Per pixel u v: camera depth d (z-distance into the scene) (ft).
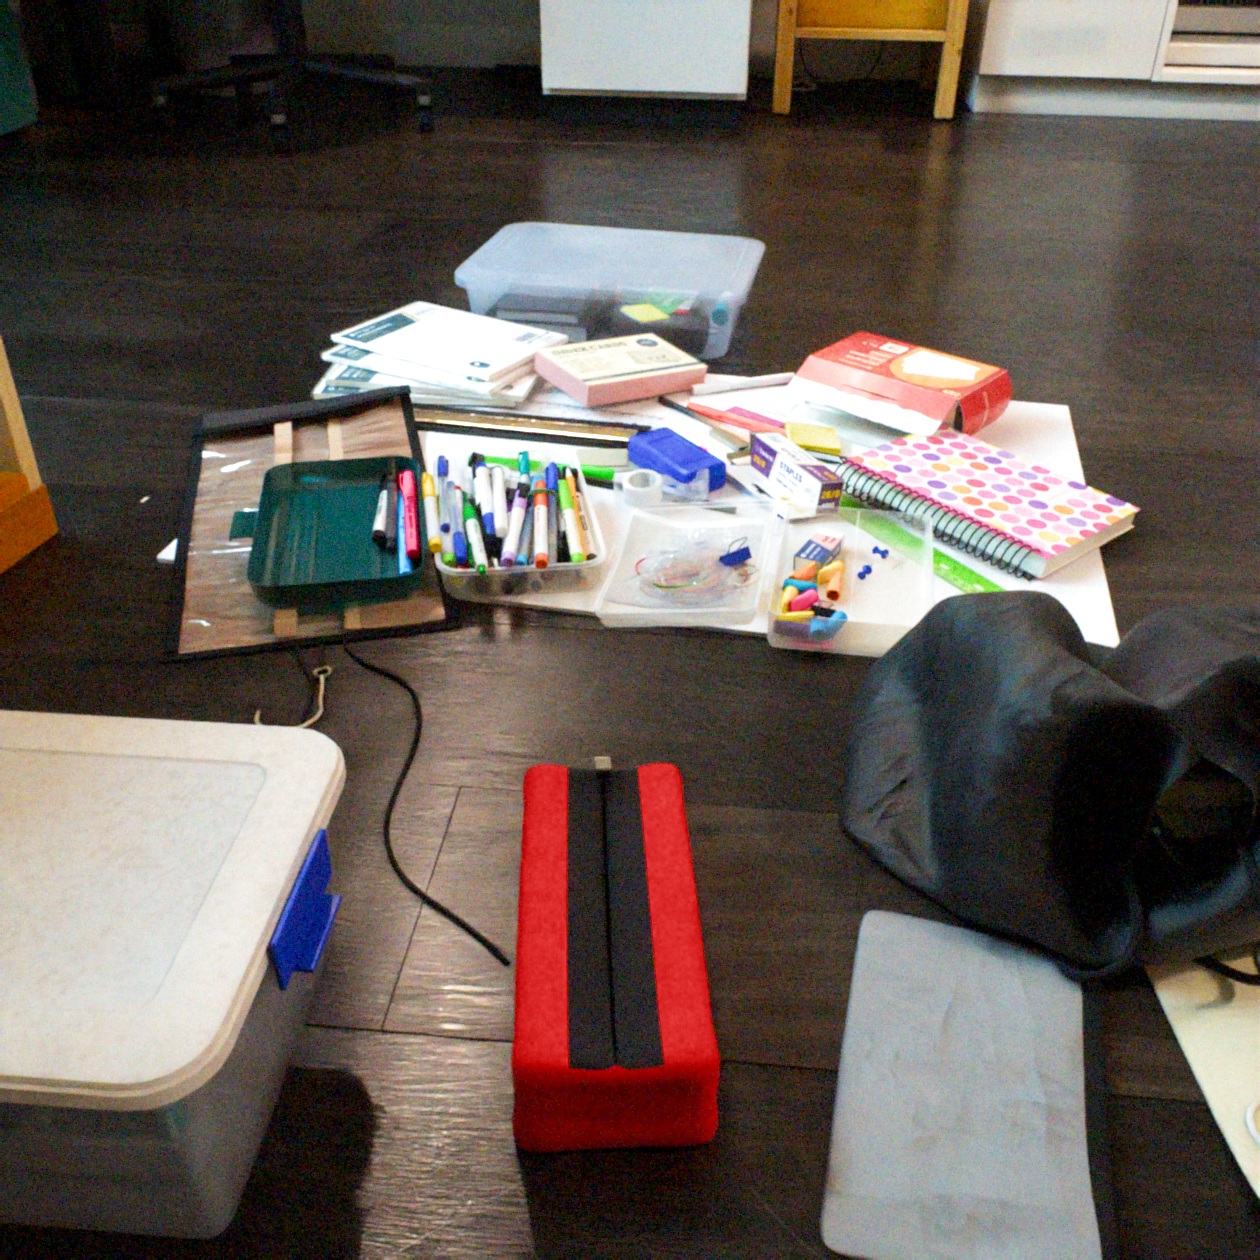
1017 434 4.040
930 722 2.508
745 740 2.690
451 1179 1.808
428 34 10.100
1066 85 8.673
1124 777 2.264
